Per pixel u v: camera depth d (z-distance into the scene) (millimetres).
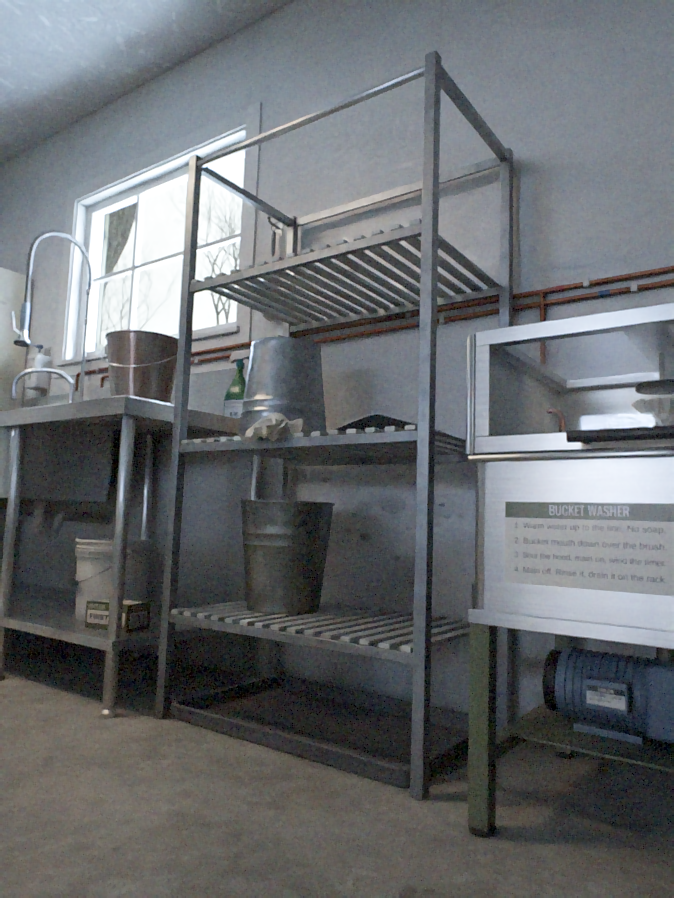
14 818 1196
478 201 2001
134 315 3080
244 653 2260
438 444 1687
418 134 2157
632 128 1755
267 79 2609
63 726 1717
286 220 2331
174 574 1855
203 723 1738
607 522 1116
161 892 977
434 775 1468
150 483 2677
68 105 3287
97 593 2141
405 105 2201
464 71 2081
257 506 1833
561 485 1169
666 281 1645
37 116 3388
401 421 1720
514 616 1190
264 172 2561
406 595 1997
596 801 1357
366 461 2069
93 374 3085
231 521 2459
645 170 1724
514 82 1974
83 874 1019
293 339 1915
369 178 2256
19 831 1148
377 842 1152
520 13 1988
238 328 2522
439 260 1703
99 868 1038
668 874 1077
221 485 2510
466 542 1902
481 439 1267
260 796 1326
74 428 2461
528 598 1181
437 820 1245
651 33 1754
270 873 1040
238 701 1991
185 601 2556
